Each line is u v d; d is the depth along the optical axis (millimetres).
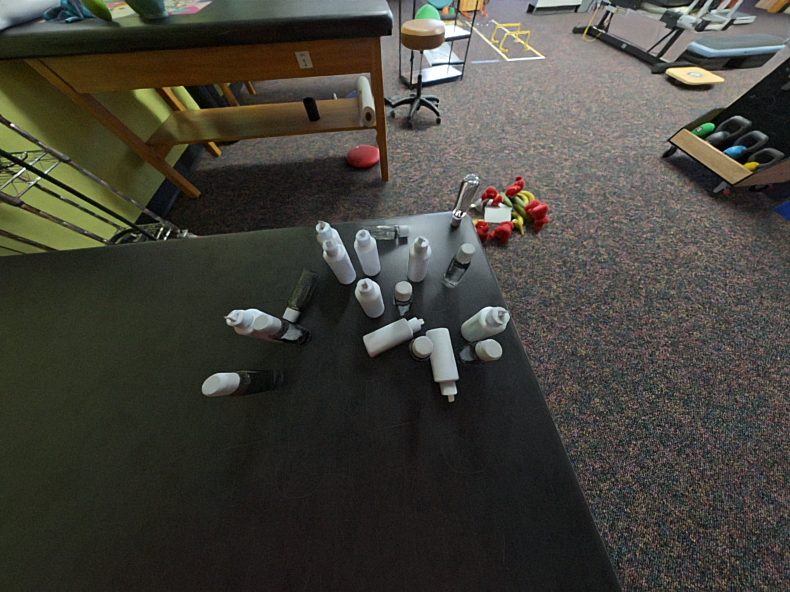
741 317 947
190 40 776
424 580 283
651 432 748
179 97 1553
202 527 312
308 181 1492
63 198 854
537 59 2590
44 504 328
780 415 765
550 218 1269
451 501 321
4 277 542
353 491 328
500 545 297
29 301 506
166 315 481
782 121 1126
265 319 312
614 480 688
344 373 413
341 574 287
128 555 300
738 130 1264
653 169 1482
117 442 365
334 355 430
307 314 475
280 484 334
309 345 441
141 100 1291
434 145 1688
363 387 400
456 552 295
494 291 495
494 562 290
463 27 3354
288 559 295
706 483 680
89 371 424
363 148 1583
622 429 754
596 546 296
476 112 1948
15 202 611
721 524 635
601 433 749
